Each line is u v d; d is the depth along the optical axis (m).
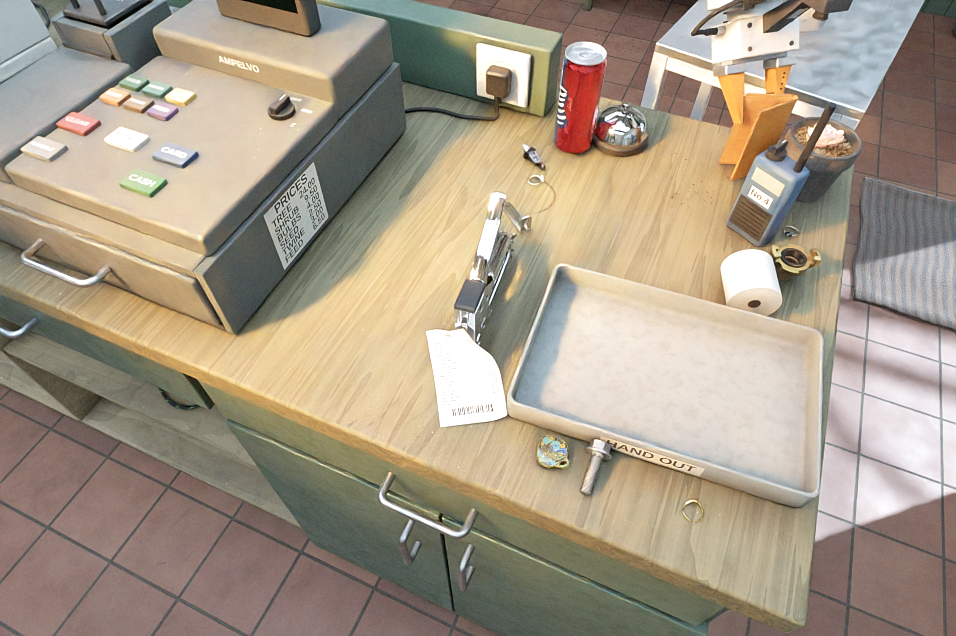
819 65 1.005
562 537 0.658
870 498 1.523
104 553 1.444
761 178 0.720
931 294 1.908
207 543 1.458
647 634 0.802
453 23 0.903
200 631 1.344
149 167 0.659
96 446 1.609
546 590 0.844
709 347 0.683
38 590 1.395
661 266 0.761
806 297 0.732
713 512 0.576
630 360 0.673
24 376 1.600
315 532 1.234
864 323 1.847
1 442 1.616
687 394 0.647
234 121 0.708
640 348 0.683
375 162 0.864
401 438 0.622
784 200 0.712
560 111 0.845
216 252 0.624
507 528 0.712
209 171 0.655
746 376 0.661
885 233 2.067
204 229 0.602
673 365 0.669
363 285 0.743
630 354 0.678
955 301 1.891
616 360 0.673
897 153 2.330
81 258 0.695
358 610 1.369
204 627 1.349
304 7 0.724
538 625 1.031
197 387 0.820
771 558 0.551
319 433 0.735
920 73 2.657
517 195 0.840
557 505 0.580
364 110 0.790
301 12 0.728
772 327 0.677
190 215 0.614
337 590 1.395
